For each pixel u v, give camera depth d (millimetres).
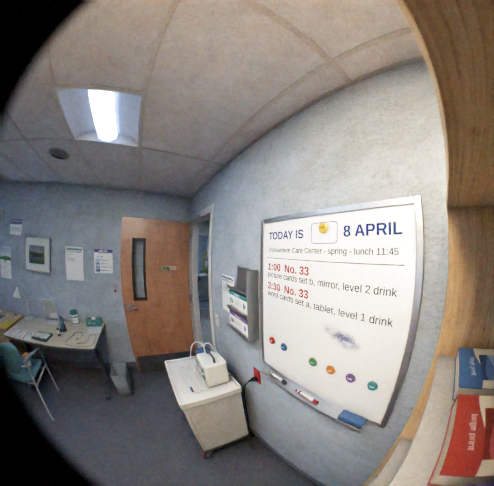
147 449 437
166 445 590
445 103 68
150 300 1776
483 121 64
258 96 684
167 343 1845
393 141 479
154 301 1813
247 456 744
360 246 551
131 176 1357
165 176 1523
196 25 247
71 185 1042
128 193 1698
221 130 939
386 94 475
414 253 427
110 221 1529
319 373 617
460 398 115
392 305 459
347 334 554
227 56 426
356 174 582
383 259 493
